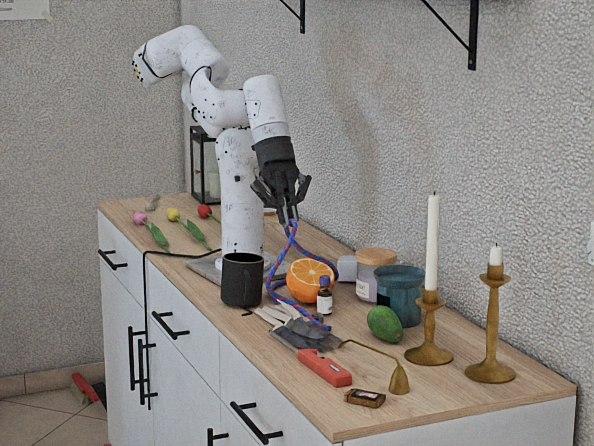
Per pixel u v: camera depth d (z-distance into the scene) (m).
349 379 1.838
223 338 2.127
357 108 2.543
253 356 1.973
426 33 2.213
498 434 1.800
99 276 3.863
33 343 3.827
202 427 2.327
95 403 3.775
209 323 2.203
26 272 3.755
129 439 3.008
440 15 2.155
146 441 2.821
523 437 1.823
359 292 2.255
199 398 2.325
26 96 3.610
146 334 2.672
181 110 3.835
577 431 1.875
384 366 1.922
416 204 2.325
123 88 3.733
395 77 2.355
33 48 3.582
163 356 2.571
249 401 2.020
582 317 1.830
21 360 3.824
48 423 3.622
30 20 3.556
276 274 2.389
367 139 2.511
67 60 3.635
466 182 2.128
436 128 2.215
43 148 3.675
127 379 2.954
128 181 3.821
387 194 2.446
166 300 2.494
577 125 1.789
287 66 2.910
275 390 1.884
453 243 2.199
